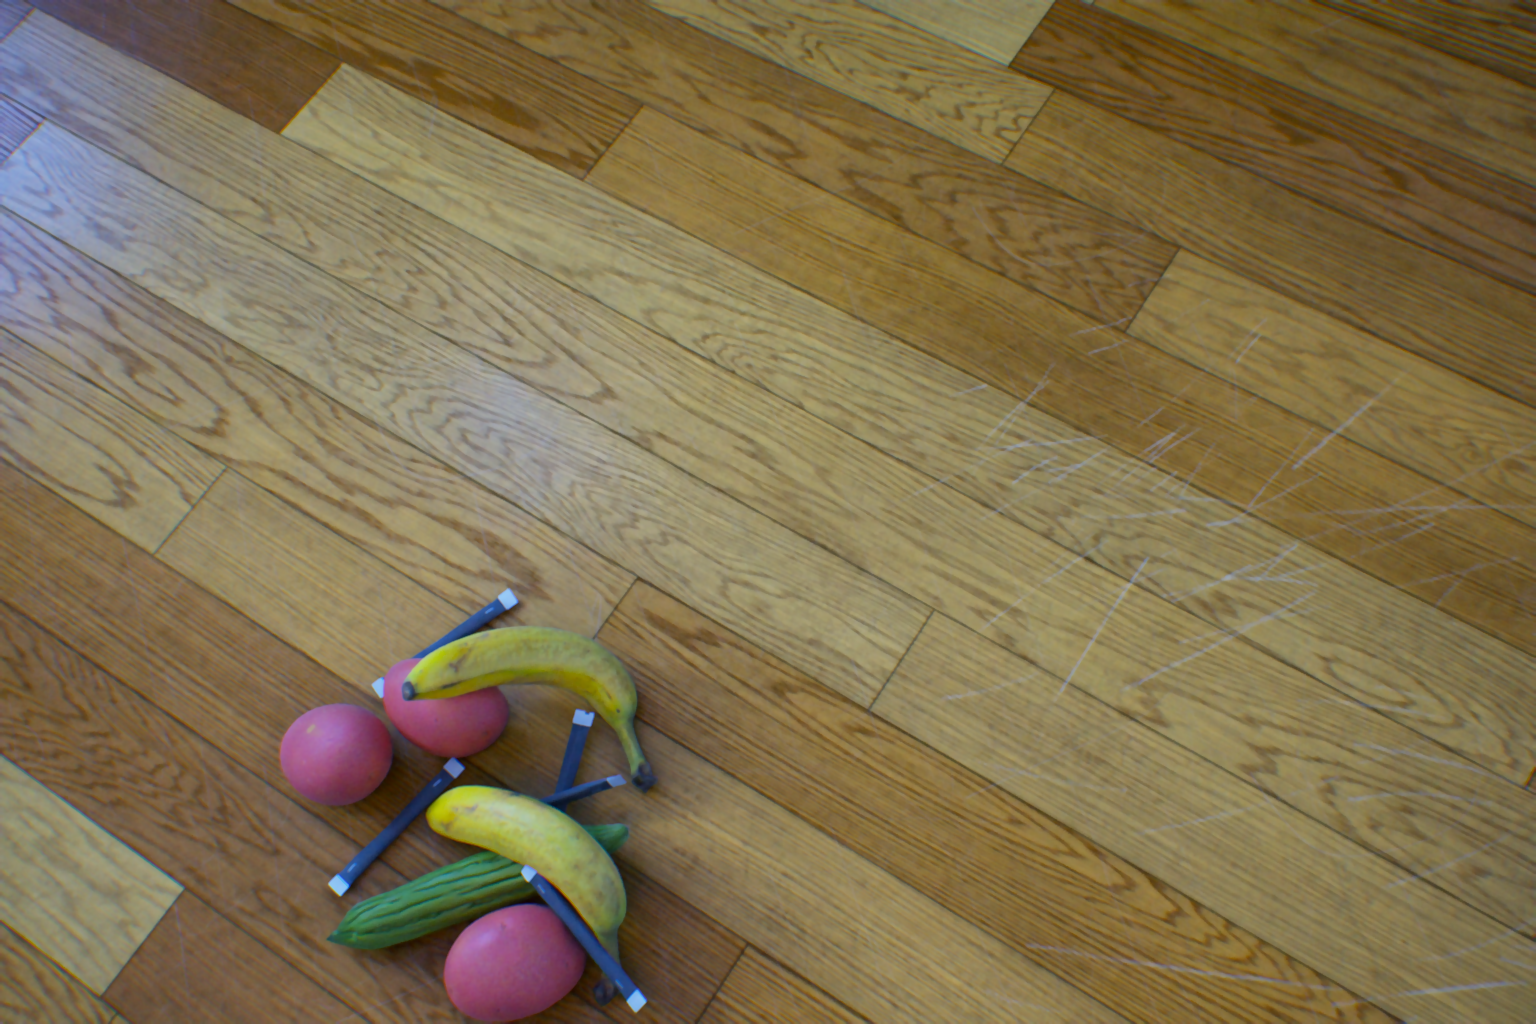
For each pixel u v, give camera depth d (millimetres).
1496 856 1087
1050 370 1267
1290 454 1218
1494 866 1084
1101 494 1220
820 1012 1089
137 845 1184
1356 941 1074
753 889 1127
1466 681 1136
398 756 1192
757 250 1338
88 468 1317
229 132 1443
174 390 1339
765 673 1190
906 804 1140
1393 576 1172
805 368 1289
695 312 1320
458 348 1328
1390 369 1238
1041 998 1079
